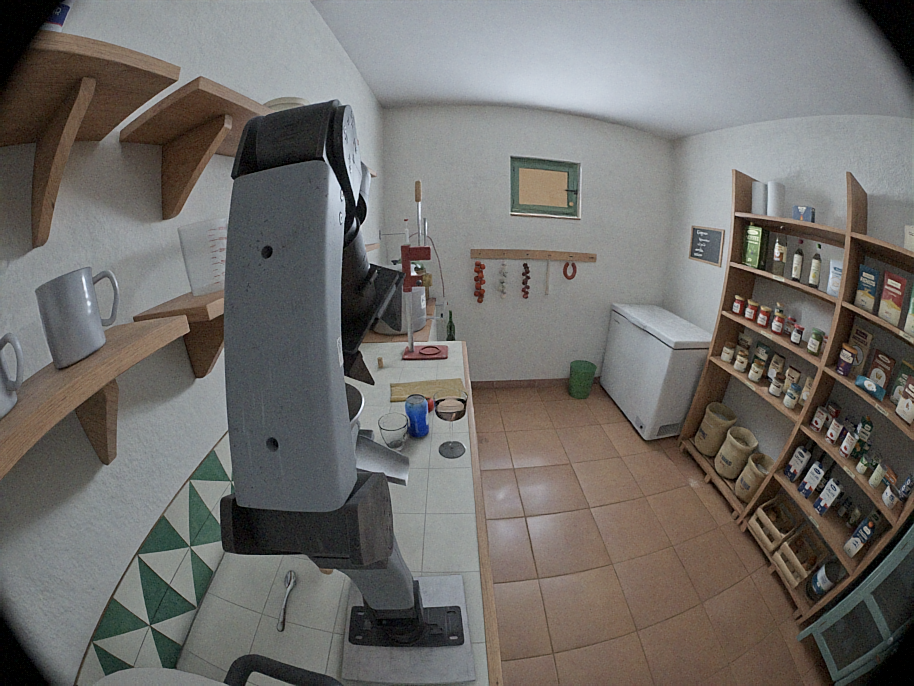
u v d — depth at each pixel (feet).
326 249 0.435
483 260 7.890
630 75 3.564
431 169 6.901
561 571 3.890
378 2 2.065
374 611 0.949
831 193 1.995
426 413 2.814
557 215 7.630
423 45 3.343
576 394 8.660
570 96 5.137
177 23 0.488
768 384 3.948
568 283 8.170
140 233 0.969
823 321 2.792
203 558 1.227
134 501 0.845
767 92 2.007
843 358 1.972
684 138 5.810
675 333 5.882
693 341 5.468
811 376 3.112
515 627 3.079
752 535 3.389
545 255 7.799
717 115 3.779
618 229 7.542
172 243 1.249
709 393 5.644
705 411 5.853
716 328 5.023
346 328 0.904
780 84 1.578
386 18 2.467
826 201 2.178
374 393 3.646
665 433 6.443
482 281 7.842
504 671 2.447
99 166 0.539
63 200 0.385
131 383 0.980
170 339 0.790
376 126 5.761
